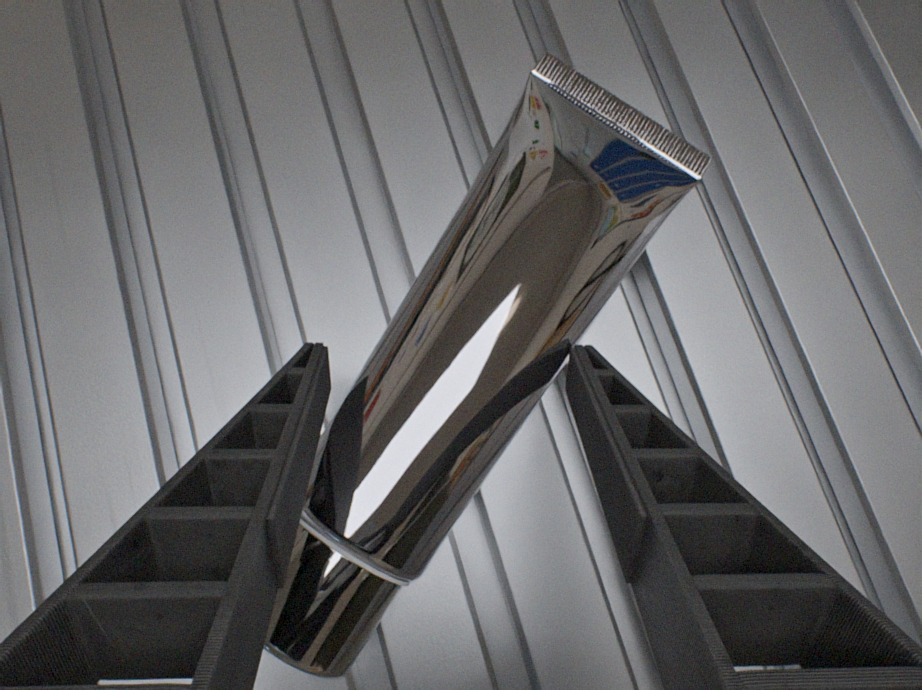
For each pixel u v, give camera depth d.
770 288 0.175
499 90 0.183
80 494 0.150
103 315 0.160
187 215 0.168
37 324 0.159
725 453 0.162
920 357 0.172
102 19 0.193
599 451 0.117
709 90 0.187
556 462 0.159
